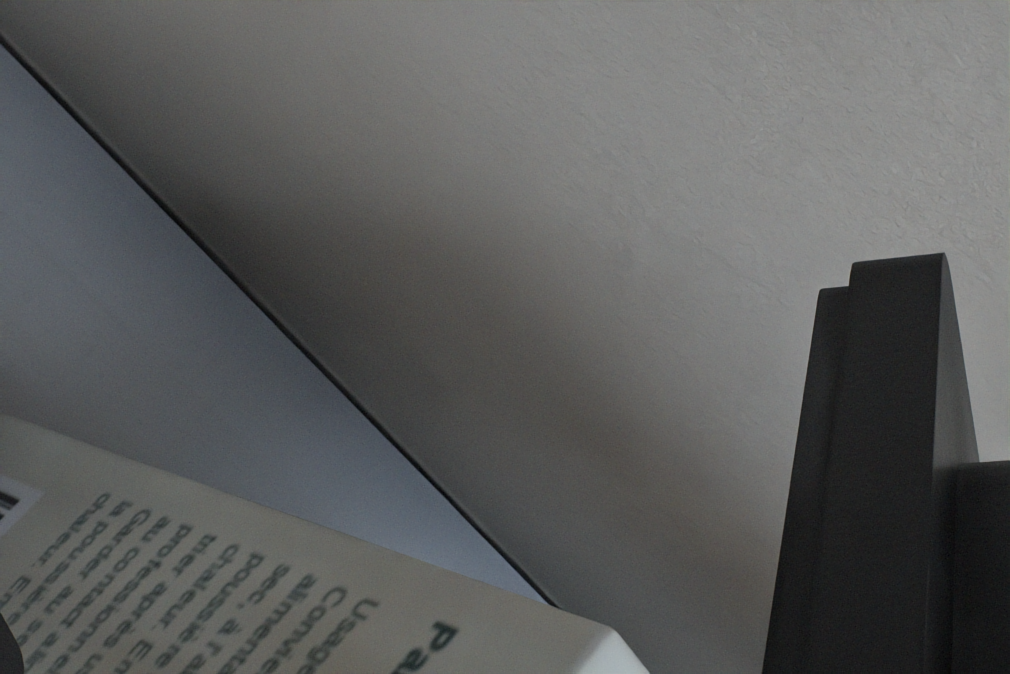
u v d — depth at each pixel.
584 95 0.240
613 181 0.256
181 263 0.396
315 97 0.295
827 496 0.083
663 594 0.410
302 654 0.220
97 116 0.372
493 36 0.242
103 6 0.319
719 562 0.367
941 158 0.203
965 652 0.083
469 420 0.390
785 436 0.294
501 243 0.299
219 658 0.228
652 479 0.350
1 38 0.368
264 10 0.279
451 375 0.372
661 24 0.215
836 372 0.094
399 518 0.441
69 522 0.279
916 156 0.205
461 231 0.305
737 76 0.214
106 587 0.257
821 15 0.194
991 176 0.200
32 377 0.377
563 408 0.347
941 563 0.083
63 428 0.383
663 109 0.231
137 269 0.389
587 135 0.249
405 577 0.221
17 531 0.286
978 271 0.217
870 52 0.194
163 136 0.357
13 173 0.369
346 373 0.417
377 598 0.220
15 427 0.318
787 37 0.201
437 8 0.245
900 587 0.077
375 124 0.290
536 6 0.229
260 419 0.413
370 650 0.213
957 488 0.094
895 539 0.079
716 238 0.251
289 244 0.365
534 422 0.365
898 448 0.085
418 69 0.264
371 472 0.434
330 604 0.225
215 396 0.405
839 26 0.194
